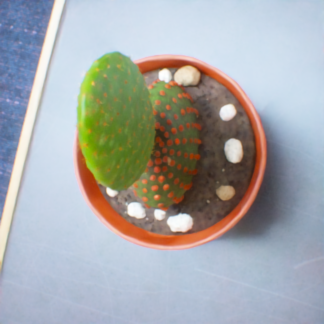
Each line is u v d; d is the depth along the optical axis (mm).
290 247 284
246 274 287
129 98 159
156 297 294
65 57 300
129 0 294
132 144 164
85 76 144
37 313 304
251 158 236
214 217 239
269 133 285
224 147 234
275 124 284
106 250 298
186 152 214
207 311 291
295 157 283
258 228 286
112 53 159
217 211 237
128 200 242
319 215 282
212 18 288
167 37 292
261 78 285
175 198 218
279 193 285
